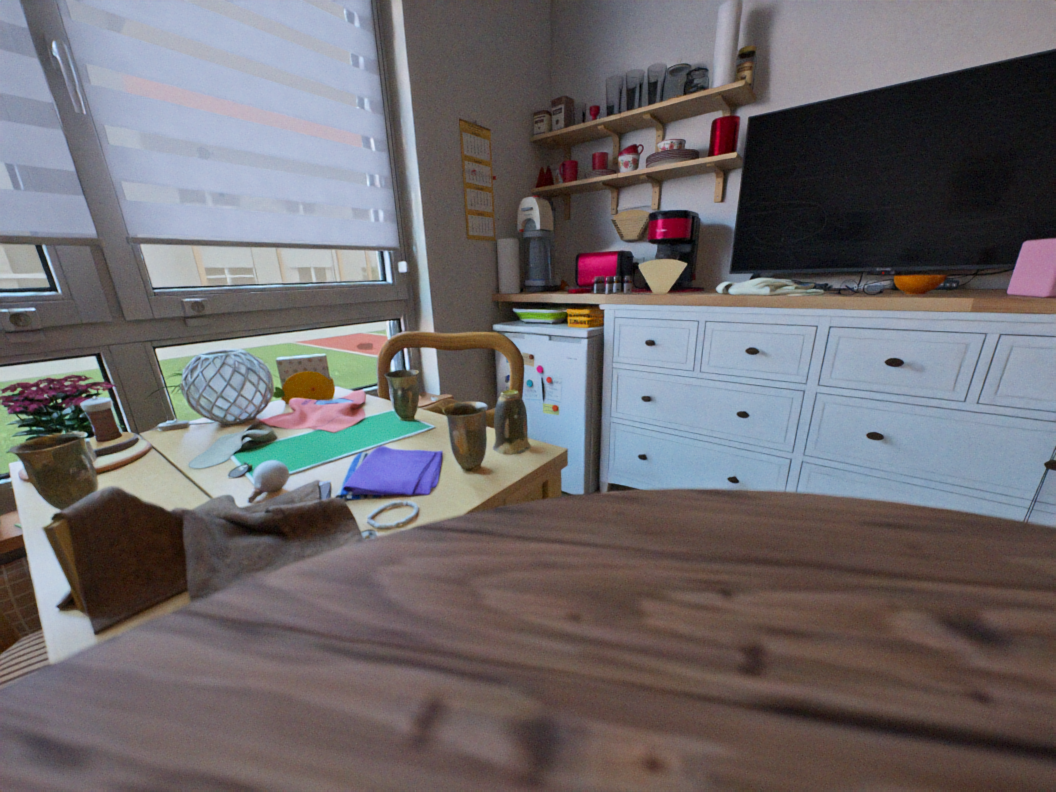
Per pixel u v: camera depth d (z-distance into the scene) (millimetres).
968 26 1308
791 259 1626
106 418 851
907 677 171
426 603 217
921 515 281
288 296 1434
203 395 947
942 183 1332
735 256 1741
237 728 159
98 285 1062
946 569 231
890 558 241
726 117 1606
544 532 274
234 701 169
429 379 1951
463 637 196
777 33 1585
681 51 1787
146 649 194
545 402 1967
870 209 1450
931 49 1366
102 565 453
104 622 429
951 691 165
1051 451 1078
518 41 1941
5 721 164
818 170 1507
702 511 292
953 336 1131
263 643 196
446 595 222
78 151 1005
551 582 229
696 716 158
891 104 1353
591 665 180
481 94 1822
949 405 1174
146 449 859
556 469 810
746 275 1864
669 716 159
